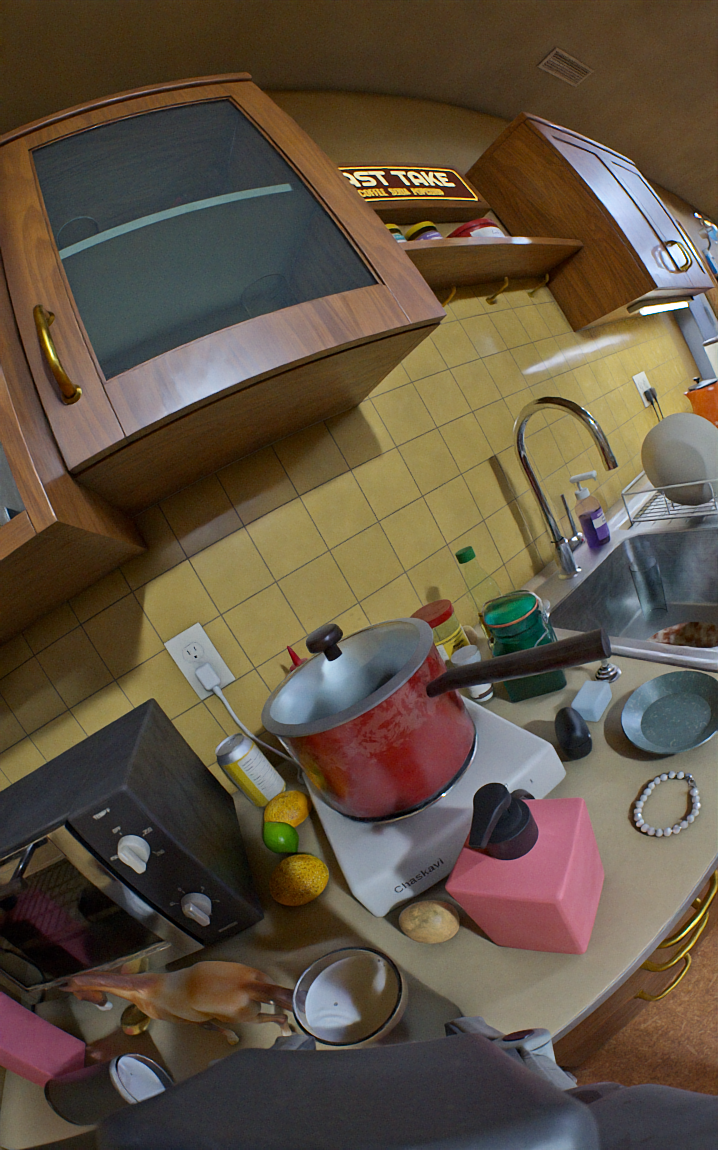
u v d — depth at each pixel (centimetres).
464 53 57.9
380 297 39.2
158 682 60.1
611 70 55.6
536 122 57.6
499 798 18.6
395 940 26.2
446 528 78.8
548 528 75.6
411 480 76.2
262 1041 17.6
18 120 30.1
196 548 62.7
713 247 207.8
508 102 88.6
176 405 32.1
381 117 77.4
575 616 71.2
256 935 31.5
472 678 30.9
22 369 24.7
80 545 30.4
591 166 65.6
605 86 68.5
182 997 15.6
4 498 26.9
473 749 39.1
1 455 29.2
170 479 51.7
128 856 24.7
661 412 110.2
